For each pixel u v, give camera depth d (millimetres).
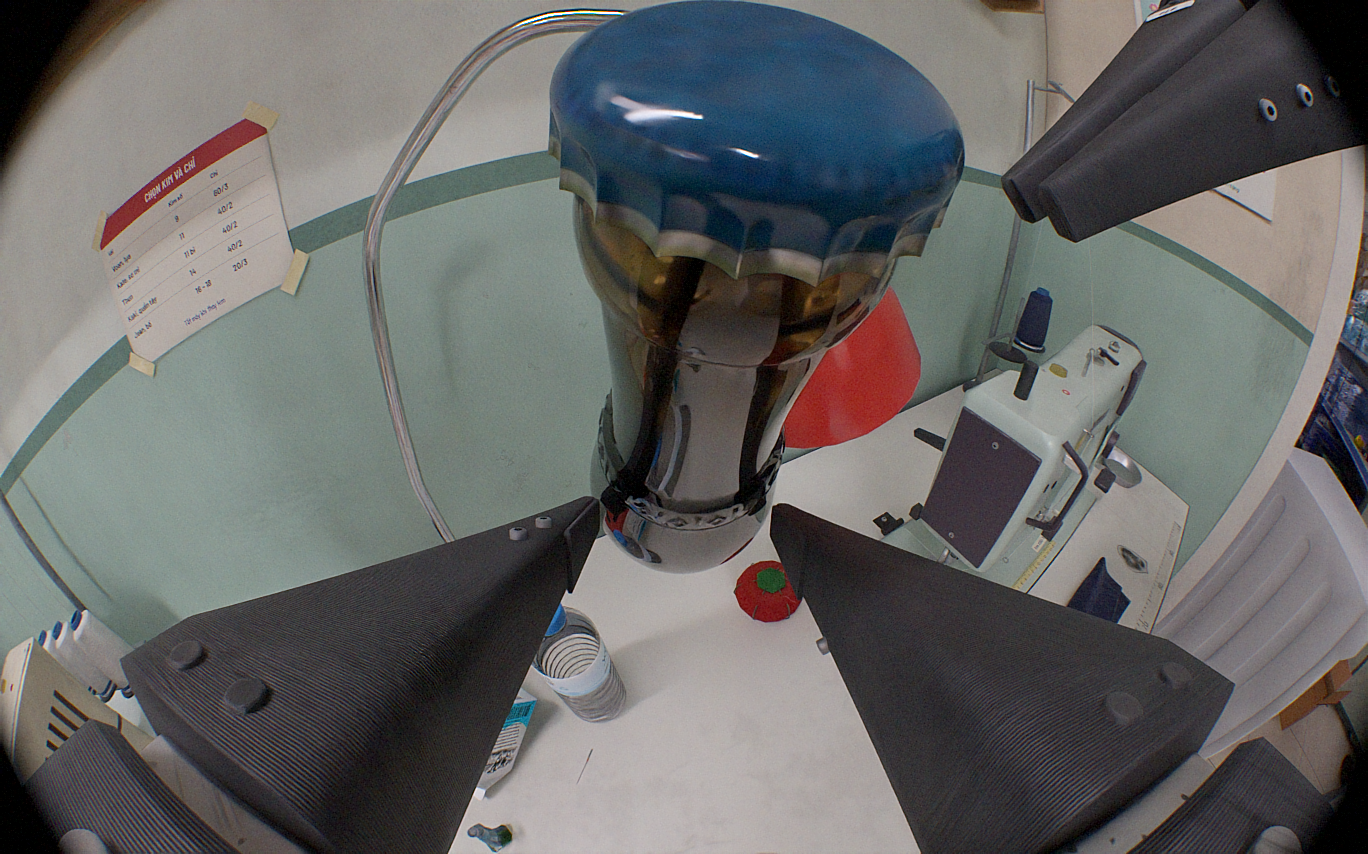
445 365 345
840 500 553
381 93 194
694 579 472
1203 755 338
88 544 149
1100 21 245
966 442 306
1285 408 217
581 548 91
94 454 144
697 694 366
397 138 222
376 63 176
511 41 118
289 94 150
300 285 240
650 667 391
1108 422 383
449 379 353
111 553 180
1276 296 190
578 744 327
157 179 106
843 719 332
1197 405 417
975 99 415
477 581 51
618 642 413
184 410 214
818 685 363
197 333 197
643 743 329
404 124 218
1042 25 354
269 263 214
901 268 539
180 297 172
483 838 218
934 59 355
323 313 263
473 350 351
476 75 130
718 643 408
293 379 273
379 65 178
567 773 304
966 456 310
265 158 168
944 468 336
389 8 150
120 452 171
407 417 350
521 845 245
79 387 111
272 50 117
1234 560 481
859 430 191
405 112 213
